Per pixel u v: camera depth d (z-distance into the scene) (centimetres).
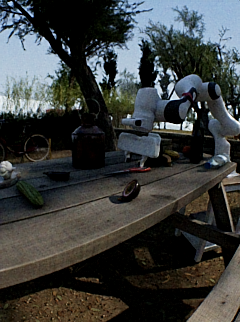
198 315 34.6
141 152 70.4
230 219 82.7
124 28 1301.2
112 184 59.6
